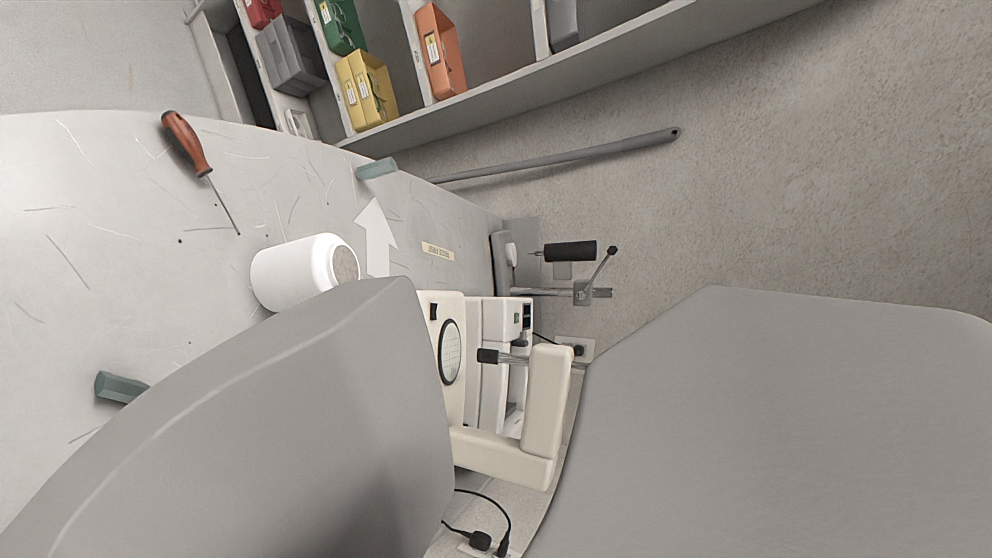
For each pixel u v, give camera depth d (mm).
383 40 475
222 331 357
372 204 367
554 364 248
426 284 461
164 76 879
